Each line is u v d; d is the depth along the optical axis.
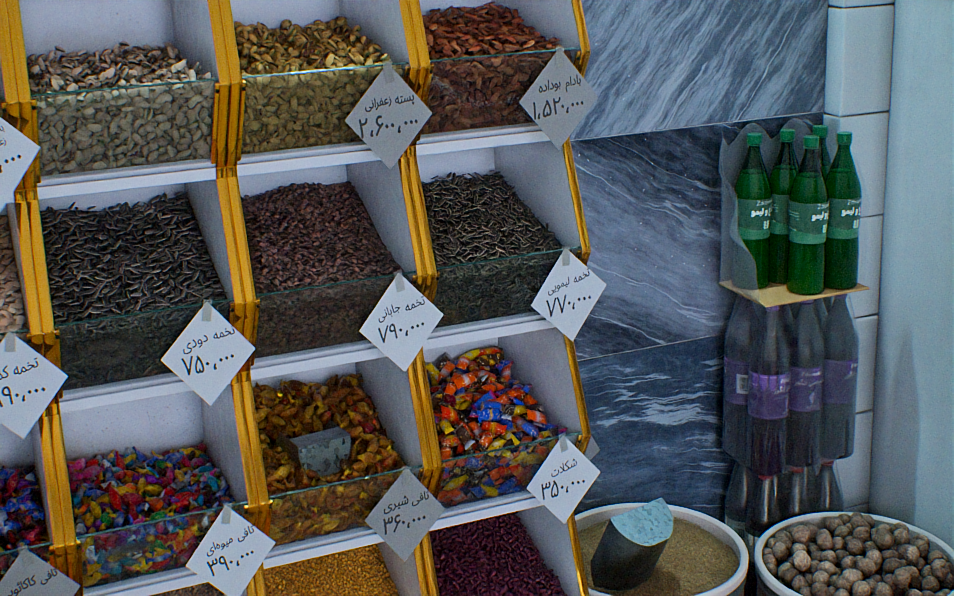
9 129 1.817
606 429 2.770
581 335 2.697
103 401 2.028
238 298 1.996
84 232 2.164
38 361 1.900
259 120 2.037
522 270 2.212
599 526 2.787
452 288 2.179
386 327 2.105
